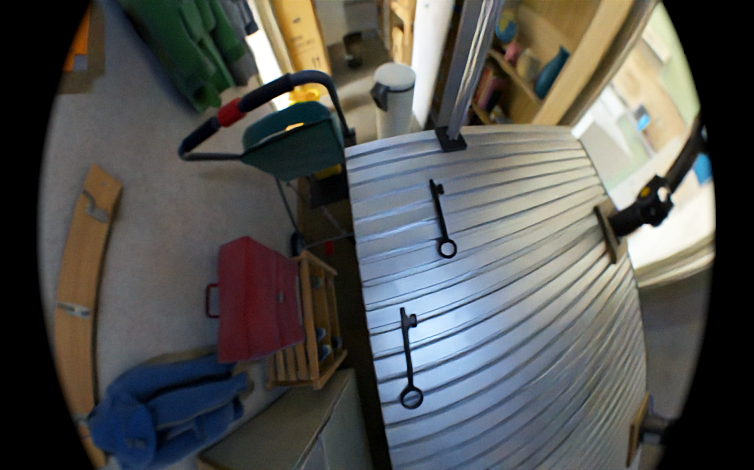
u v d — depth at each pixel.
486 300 0.228
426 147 0.327
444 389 0.195
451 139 0.315
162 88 0.228
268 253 0.483
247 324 0.330
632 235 0.483
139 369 0.110
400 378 0.207
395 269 0.255
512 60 0.633
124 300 0.132
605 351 0.151
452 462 0.155
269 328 0.401
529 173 0.296
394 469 0.162
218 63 0.339
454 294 0.236
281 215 1.010
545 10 0.396
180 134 0.322
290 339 0.487
